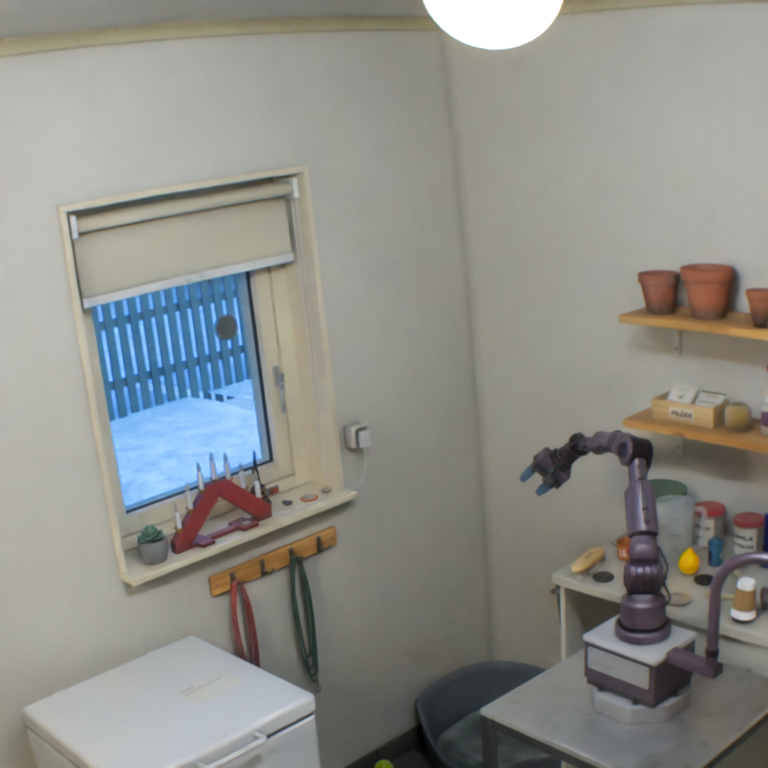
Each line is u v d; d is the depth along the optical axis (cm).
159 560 294.7
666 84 269.9
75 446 275.8
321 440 334.9
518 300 340.1
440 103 330.8
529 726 238.9
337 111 305.8
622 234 300.3
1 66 239.3
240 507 310.5
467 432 368.9
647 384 311.1
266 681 269.4
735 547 288.8
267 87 288.7
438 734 382.5
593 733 232.2
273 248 307.5
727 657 256.3
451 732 375.4
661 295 278.8
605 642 234.8
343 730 360.3
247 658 327.1
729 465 296.5
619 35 275.3
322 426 328.6
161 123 270.7
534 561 371.2
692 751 219.1
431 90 327.3
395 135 321.7
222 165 285.4
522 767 330.4
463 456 370.0
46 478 272.4
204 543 302.2
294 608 329.5
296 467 341.1
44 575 277.6
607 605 313.6
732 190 266.3
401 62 317.1
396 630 366.4
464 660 393.2
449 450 364.9
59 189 257.2
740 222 267.9
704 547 295.7
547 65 298.8
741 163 261.0
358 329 328.3
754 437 268.8
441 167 336.6
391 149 321.9
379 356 336.0
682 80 265.4
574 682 254.2
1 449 262.7
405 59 317.9
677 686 233.4
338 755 361.3
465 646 391.9
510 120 317.4
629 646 231.2
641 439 240.4
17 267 255.0
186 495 299.3
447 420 361.3
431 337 348.8
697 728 226.9
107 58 256.4
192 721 254.9
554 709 244.1
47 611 280.3
